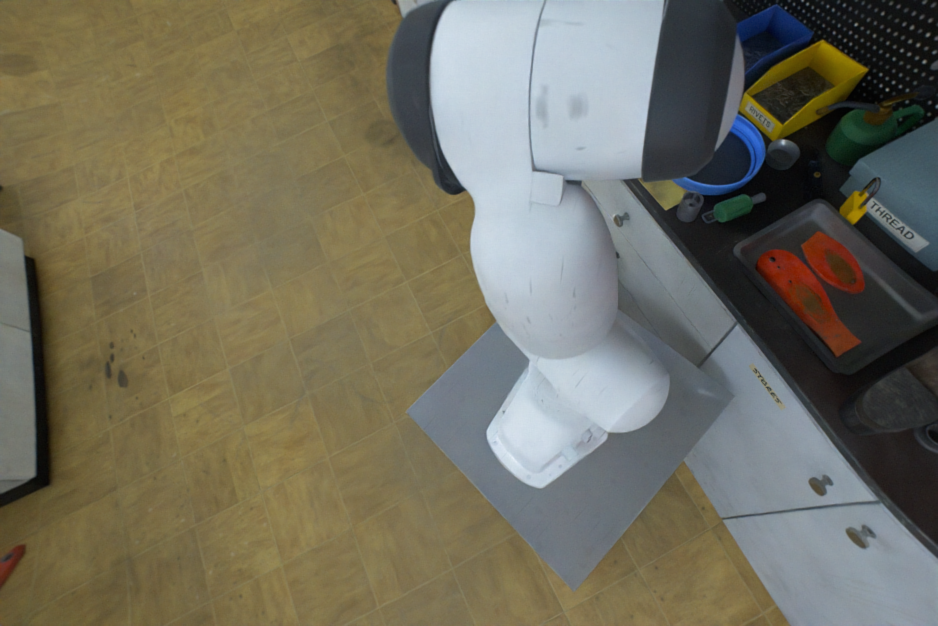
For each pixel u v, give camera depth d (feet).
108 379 6.089
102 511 5.408
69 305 6.643
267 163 7.233
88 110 8.280
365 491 5.142
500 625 4.497
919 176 2.445
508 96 0.898
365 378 5.658
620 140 0.887
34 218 7.387
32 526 5.449
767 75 2.895
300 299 6.207
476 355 3.108
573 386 1.745
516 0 0.899
